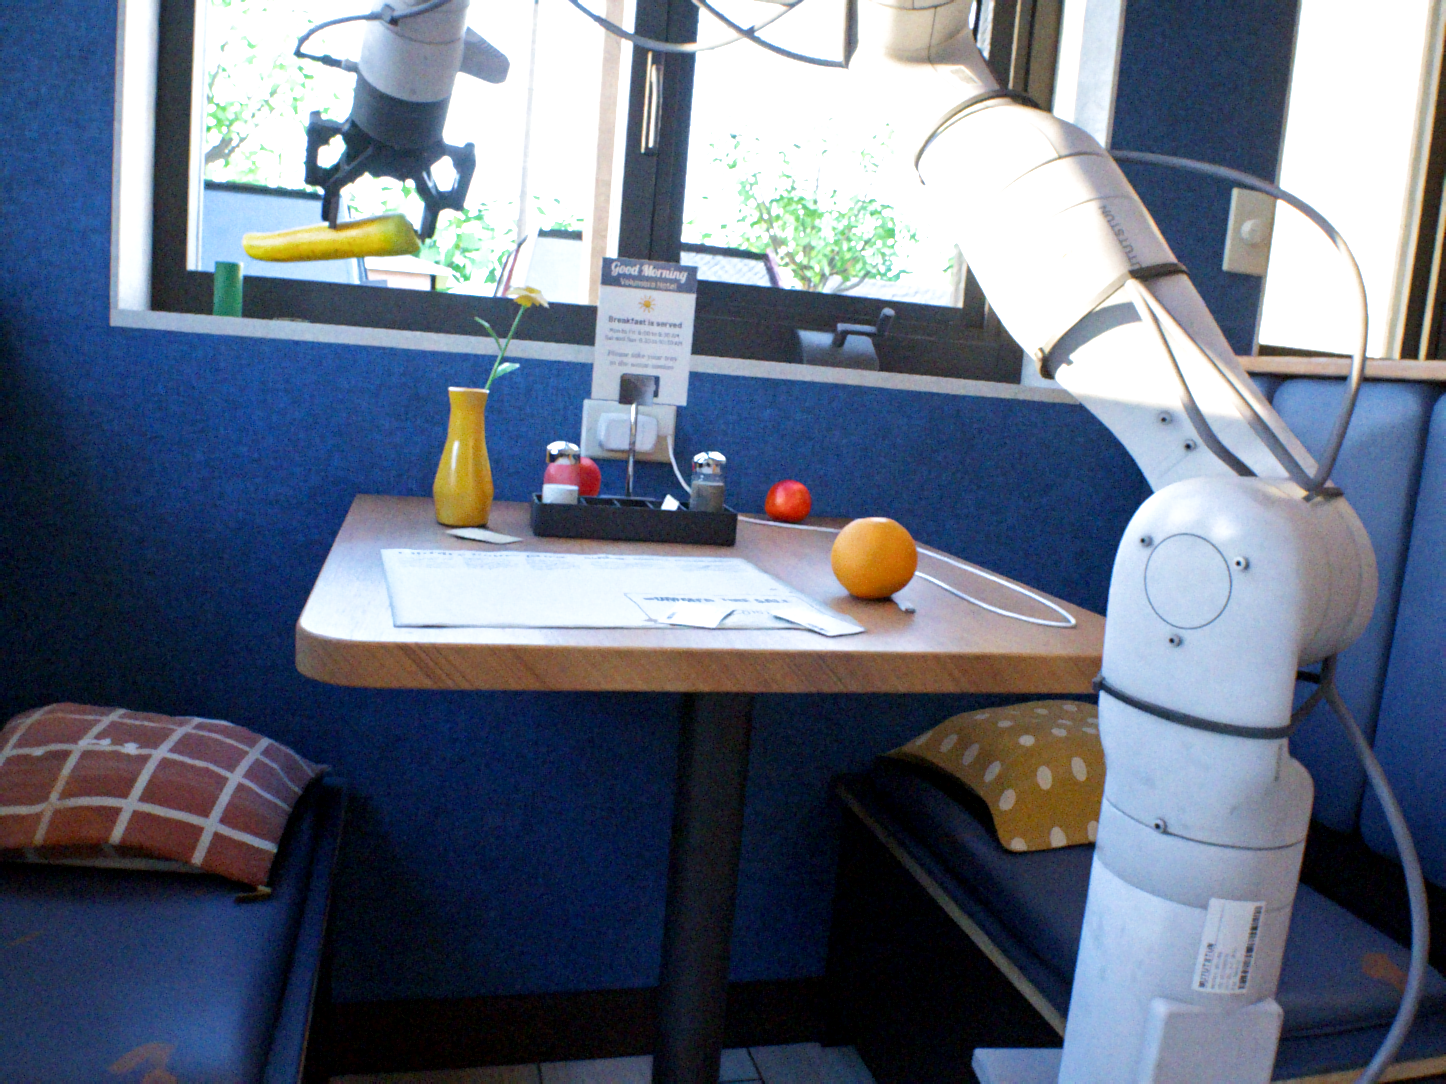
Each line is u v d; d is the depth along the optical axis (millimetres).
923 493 1482
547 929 1452
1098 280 548
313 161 893
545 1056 1472
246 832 974
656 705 1438
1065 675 791
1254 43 1496
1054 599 997
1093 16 1496
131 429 1227
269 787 1049
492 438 1330
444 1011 1425
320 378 1269
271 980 844
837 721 1507
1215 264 1537
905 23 658
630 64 1441
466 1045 1441
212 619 1283
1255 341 1573
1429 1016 985
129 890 931
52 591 1234
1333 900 1226
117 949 839
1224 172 611
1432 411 1103
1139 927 506
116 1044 733
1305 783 490
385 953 1403
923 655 760
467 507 1111
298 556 1296
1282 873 491
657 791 1458
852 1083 1487
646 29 1437
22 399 1193
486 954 1437
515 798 1412
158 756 1003
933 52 681
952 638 807
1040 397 1502
